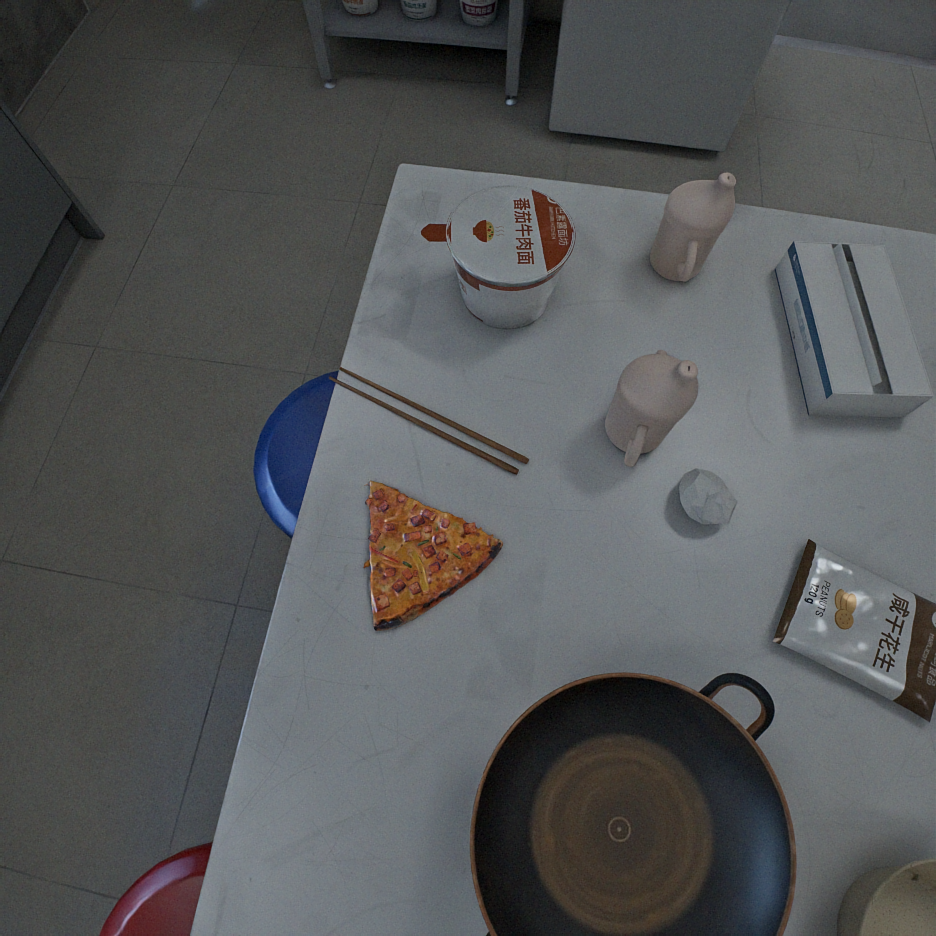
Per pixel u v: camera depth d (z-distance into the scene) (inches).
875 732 20.51
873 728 20.56
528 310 25.62
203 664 48.93
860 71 77.18
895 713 20.74
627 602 22.37
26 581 51.56
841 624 21.02
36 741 46.57
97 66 78.52
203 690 48.15
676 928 16.41
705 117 64.77
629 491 24.03
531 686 21.27
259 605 50.77
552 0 78.24
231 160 70.81
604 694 18.25
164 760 46.13
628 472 24.34
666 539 23.27
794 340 26.44
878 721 20.65
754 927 15.70
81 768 45.84
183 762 46.08
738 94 61.60
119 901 28.20
